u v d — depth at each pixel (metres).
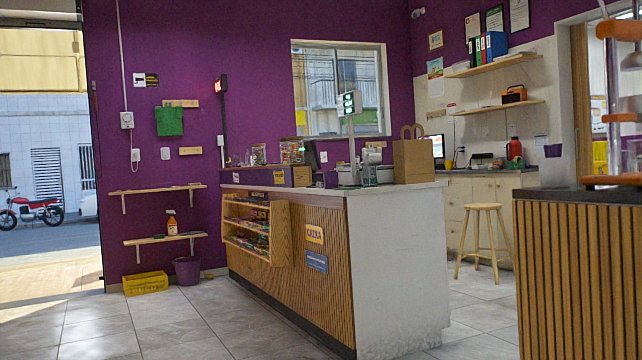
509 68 4.571
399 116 5.839
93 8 4.447
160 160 4.703
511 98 4.364
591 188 1.364
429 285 2.718
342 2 5.506
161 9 4.694
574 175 4.190
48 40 5.723
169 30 4.726
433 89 5.586
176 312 3.749
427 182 2.694
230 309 3.731
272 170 3.408
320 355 2.733
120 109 4.550
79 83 6.138
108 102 4.507
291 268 3.239
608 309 1.239
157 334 3.272
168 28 4.722
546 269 1.402
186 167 4.806
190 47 4.811
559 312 1.373
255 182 3.783
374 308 2.571
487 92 4.844
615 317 1.224
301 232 3.027
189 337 3.170
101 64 4.479
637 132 7.648
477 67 4.597
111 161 4.522
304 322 3.123
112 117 4.522
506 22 4.560
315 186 3.087
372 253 2.562
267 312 3.594
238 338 3.091
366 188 2.534
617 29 1.279
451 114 5.019
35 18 4.245
